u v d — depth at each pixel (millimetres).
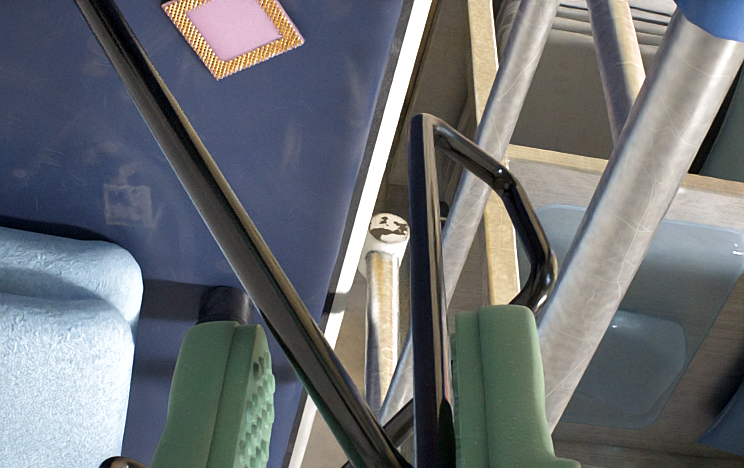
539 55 524
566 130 1375
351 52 598
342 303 818
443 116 1471
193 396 164
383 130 709
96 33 205
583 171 1066
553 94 1339
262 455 170
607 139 1383
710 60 317
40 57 599
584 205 1095
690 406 1307
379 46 599
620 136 354
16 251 658
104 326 639
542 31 513
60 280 657
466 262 1150
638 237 365
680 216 1103
